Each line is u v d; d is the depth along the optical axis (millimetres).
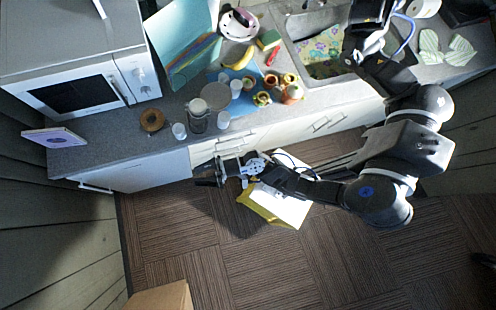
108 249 1273
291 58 915
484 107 1128
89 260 1044
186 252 1535
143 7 883
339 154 1716
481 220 1548
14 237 666
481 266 1463
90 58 615
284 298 1438
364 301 1421
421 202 1594
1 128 721
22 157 781
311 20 1033
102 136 832
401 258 1490
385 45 972
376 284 1448
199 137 821
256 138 1177
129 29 640
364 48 512
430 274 1457
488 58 891
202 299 1448
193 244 1550
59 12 667
